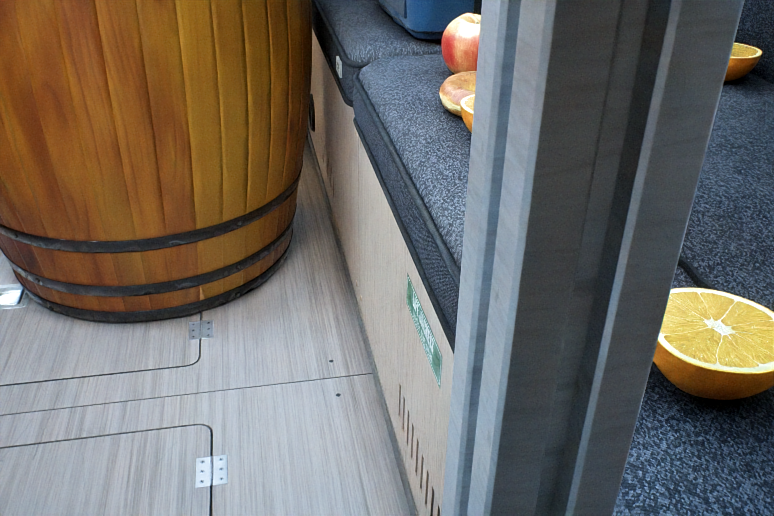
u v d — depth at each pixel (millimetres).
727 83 900
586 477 217
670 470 363
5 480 932
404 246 807
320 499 915
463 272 219
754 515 340
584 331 200
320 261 1407
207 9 978
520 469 210
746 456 369
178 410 1048
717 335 390
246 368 1130
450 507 261
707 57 154
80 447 983
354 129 1107
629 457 373
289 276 1359
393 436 973
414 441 847
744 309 411
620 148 173
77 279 1165
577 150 160
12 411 1039
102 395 1071
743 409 396
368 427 1025
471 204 205
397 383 926
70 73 949
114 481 934
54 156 1014
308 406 1060
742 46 904
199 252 1175
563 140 158
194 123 1039
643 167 166
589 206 180
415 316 779
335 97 1304
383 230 931
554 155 159
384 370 1020
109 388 1085
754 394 382
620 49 160
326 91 1438
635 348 194
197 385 1094
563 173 162
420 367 778
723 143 715
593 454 212
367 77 950
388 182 805
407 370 852
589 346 200
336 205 1436
